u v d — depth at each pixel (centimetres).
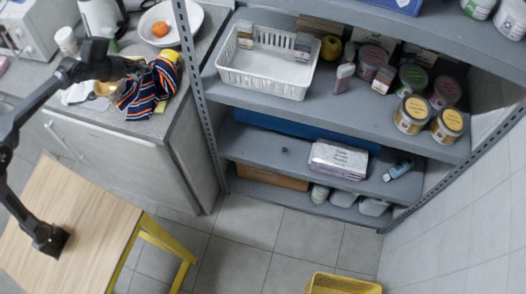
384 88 99.8
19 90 103.0
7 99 121.1
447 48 61.5
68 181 89.9
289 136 142.7
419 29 60.4
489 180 82.2
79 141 122.5
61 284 75.4
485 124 91.9
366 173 136.2
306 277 164.5
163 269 162.8
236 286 161.1
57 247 79.0
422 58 107.6
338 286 151.6
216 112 142.9
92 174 184.9
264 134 142.7
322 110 99.7
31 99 58.2
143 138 98.3
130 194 180.8
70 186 89.2
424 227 123.2
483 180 85.9
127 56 102.2
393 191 132.8
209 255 167.9
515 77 60.1
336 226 177.5
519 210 63.3
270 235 174.3
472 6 61.5
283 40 105.0
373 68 99.9
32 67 108.3
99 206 87.1
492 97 89.7
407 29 61.2
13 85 104.2
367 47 103.2
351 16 63.1
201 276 162.5
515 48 61.0
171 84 99.8
